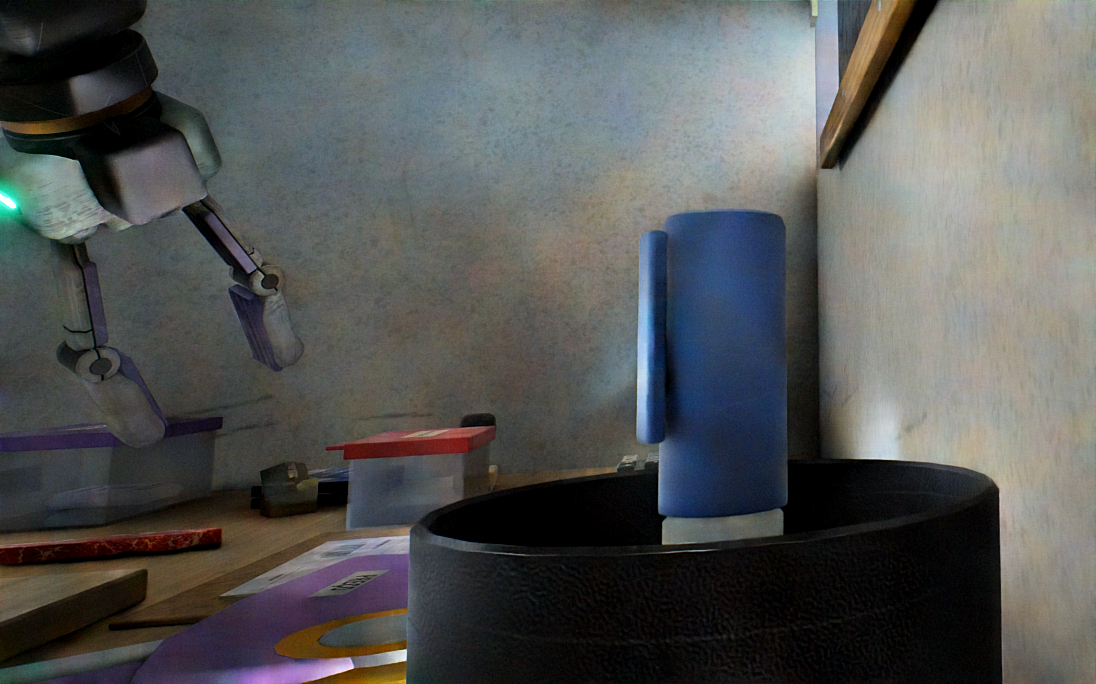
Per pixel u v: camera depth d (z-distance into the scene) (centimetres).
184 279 108.5
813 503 18.6
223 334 108.5
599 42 121.8
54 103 31.2
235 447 107.1
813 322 122.0
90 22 31.2
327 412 109.4
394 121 115.5
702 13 125.1
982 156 38.8
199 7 113.1
